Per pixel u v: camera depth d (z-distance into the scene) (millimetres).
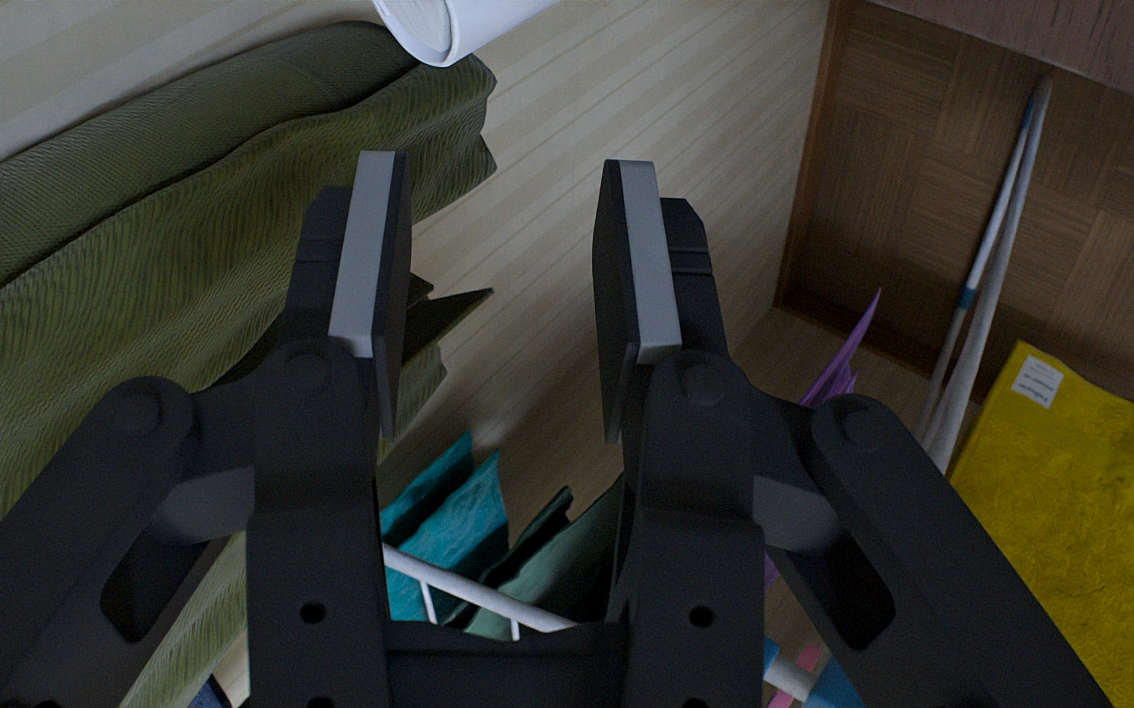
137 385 100
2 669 78
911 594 92
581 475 1099
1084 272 1150
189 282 280
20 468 259
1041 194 1127
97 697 94
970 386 659
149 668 340
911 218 1282
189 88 348
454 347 735
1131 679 565
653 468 98
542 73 665
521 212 728
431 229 640
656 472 98
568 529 694
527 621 517
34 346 240
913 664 95
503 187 691
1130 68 275
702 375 105
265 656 77
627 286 116
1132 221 1063
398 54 374
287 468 95
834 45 1142
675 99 864
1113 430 733
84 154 308
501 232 717
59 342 248
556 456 1009
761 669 79
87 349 256
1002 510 673
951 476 700
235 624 392
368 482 94
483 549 721
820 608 110
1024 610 90
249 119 329
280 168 309
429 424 755
